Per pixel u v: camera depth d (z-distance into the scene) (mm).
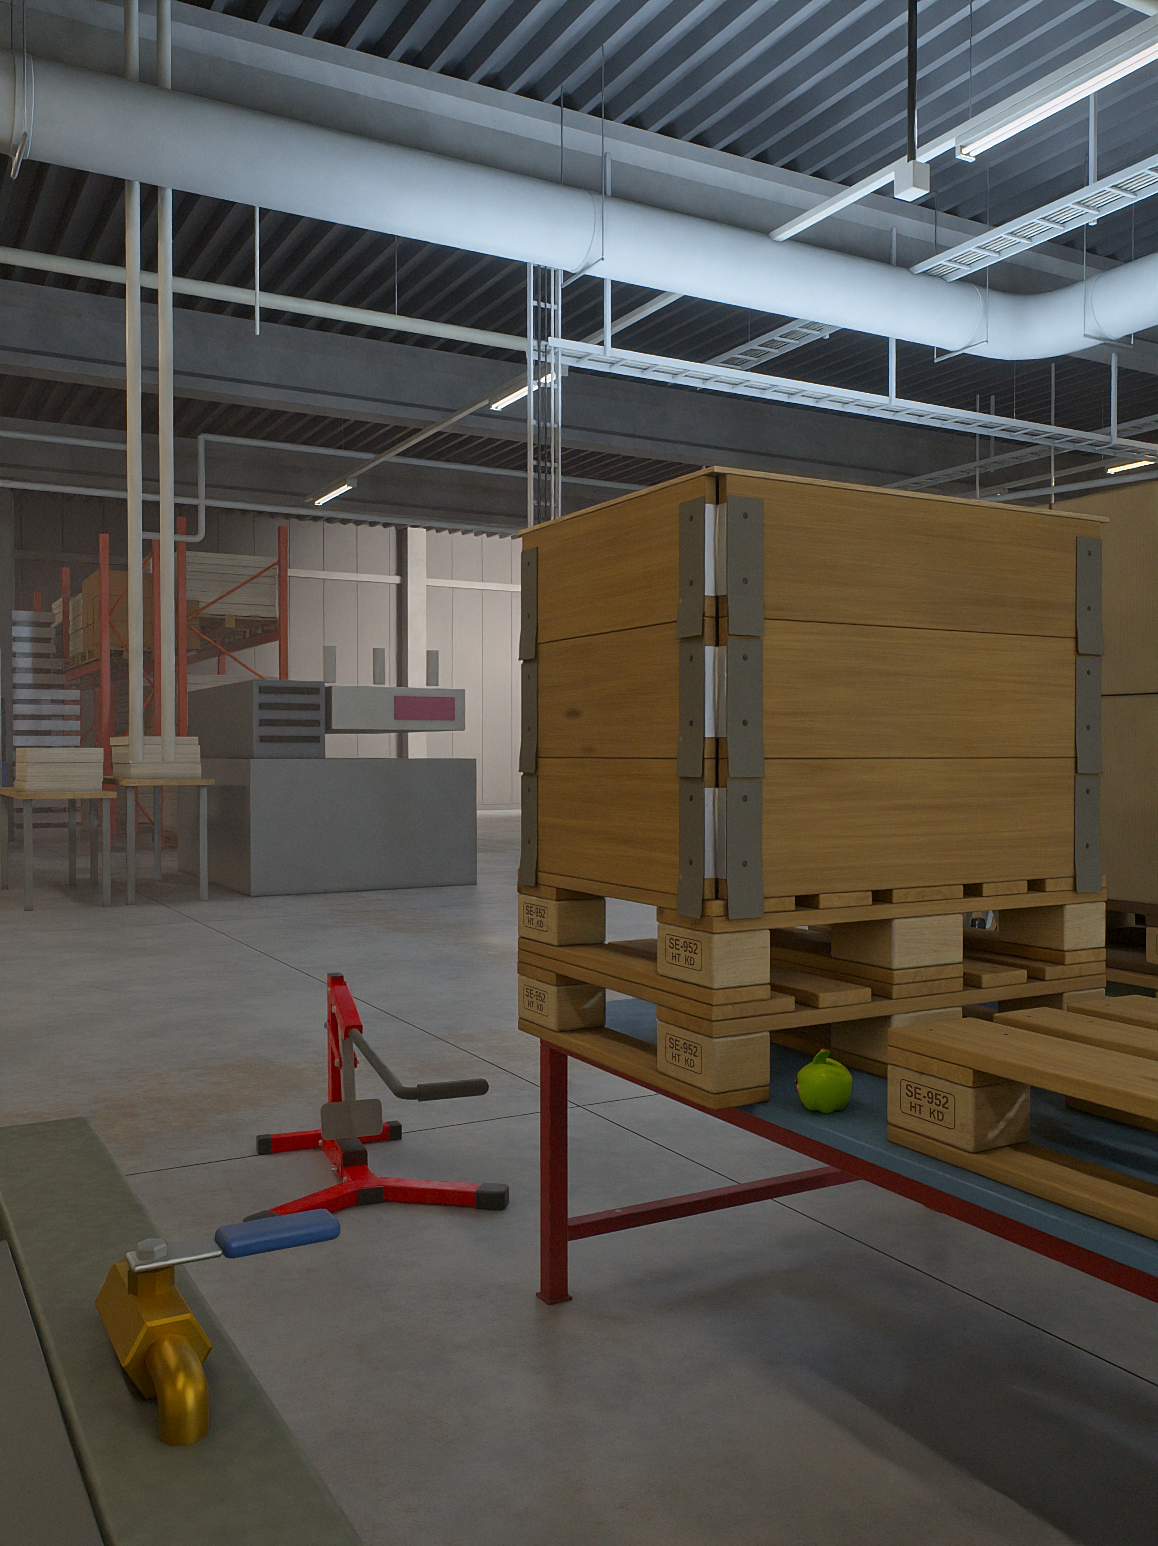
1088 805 2134
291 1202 2878
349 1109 3173
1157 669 2649
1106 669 2758
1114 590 2739
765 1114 1806
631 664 1952
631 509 1947
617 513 1982
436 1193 2968
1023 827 2063
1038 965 2117
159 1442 254
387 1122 3493
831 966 2057
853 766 1890
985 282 9874
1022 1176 1447
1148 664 2668
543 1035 2213
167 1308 275
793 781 1836
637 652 1937
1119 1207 1338
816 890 1860
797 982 1961
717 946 1777
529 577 2237
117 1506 232
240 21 6991
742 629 1781
